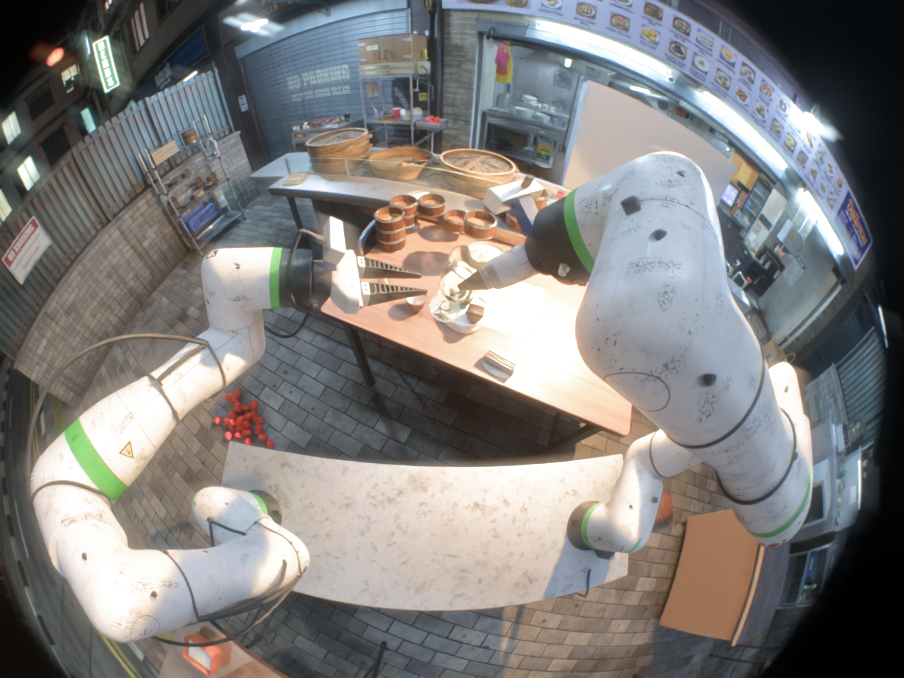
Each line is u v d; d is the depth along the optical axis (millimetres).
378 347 1852
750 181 1153
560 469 687
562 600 953
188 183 2179
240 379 1738
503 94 3075
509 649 821
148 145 1455
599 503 560
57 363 1187
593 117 1008
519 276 314
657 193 108
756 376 68
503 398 1637
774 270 1073
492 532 611
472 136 2435
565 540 574
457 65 1712
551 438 1329
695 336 81
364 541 608
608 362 117
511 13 994
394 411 1617
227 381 398
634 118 848
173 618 107
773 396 67
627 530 383
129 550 126
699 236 85
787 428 63
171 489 1279
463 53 1572
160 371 296
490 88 2737
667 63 614
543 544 577
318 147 1421
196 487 1314
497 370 879
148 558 138
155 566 136
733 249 1592
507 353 918
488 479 690
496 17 1104
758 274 1187
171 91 1244
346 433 1549
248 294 366
